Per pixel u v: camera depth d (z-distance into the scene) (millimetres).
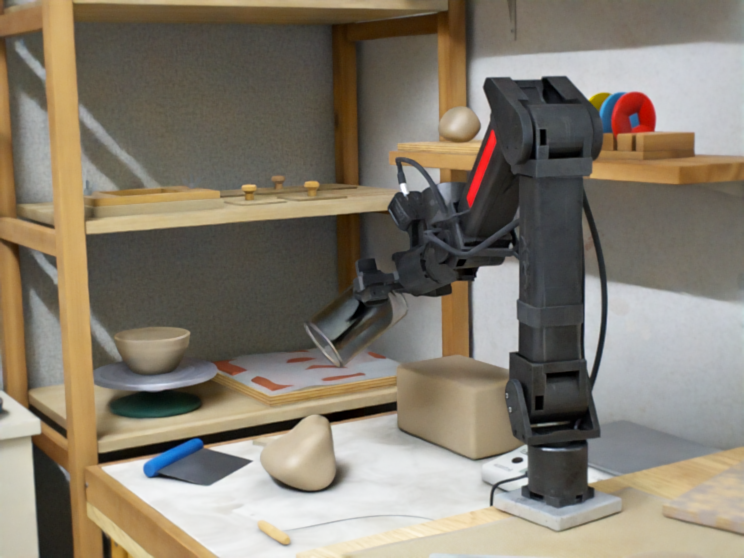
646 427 1658
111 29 2107
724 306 1600
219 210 1832
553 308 1197
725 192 1502
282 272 2334
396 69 2227
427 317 2216
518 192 1320
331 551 1147
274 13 1955
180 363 1980
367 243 2375
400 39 2206
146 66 2147
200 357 2265
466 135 1859
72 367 1718
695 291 1642
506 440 1704
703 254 1623
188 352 2251
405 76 2204
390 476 1625
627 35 1707
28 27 1734
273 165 2298
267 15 1998
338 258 2370
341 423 1897
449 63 1991
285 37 2280
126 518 1564
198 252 2239
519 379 1231
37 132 2061
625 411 1784
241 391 2013
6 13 1951
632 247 1739
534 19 1878
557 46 1837
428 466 1665
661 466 1382
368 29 2222
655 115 1569
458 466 1661
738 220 1566
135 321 2190
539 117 1164
